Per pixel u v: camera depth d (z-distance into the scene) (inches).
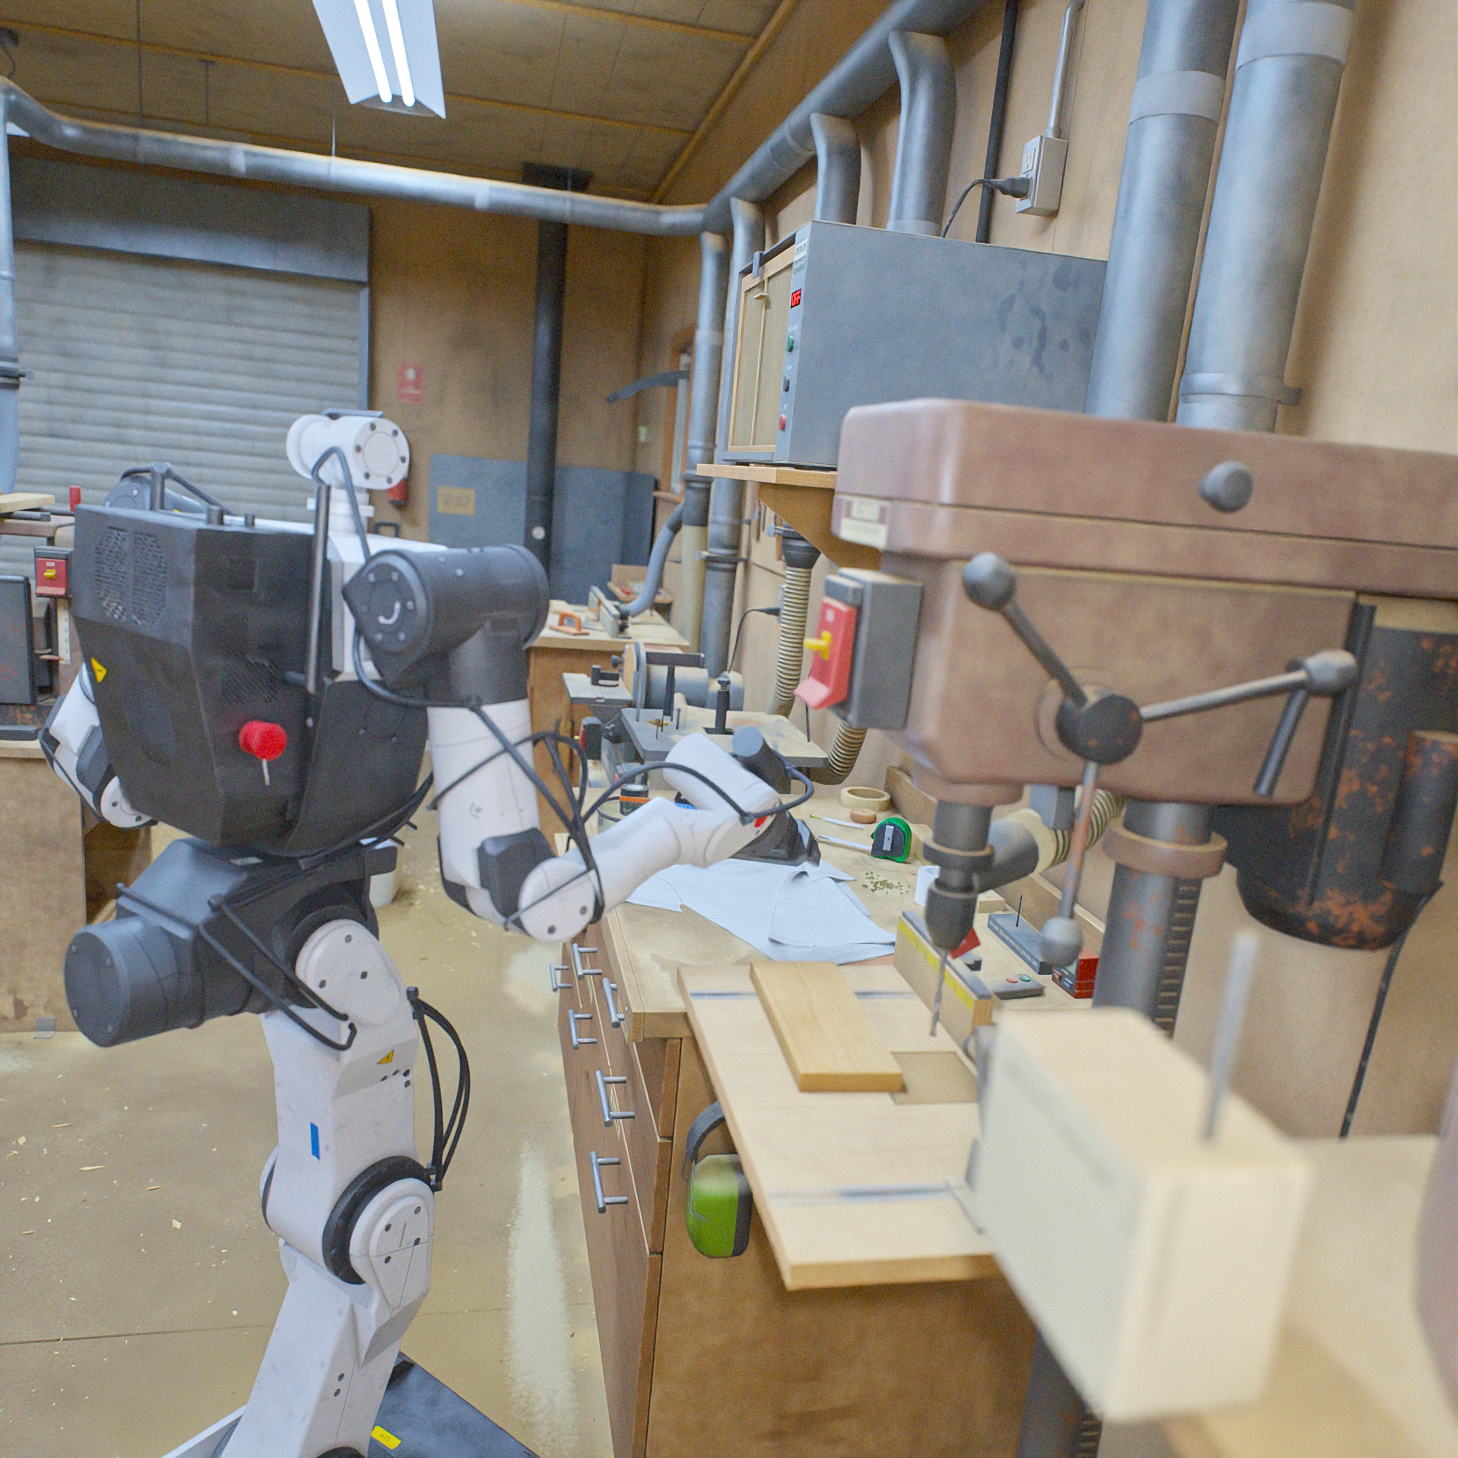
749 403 72.51
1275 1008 50.77
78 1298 80.71
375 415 46.12
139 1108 103.37
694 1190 55.01
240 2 160.95
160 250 236.79
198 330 247.69
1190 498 32.92
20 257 238.73
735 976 47.51
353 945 47.21
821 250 59.12
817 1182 34.07
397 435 45.39
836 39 122.68
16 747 107.38
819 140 107.94
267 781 41.99
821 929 66.23
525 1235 91.01
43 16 174.99
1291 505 33.60
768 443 67.92
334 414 47.61
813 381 60.56
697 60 165.93
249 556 39.68
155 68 194.78
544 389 245.78
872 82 97.60
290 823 43.69
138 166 239.83
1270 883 39.86
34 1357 75.44
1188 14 52.65
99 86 208.78
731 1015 44.05
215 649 39.38
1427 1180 21.57
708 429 167.67
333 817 44.50
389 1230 51.45
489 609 39.99
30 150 235.60
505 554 41.61
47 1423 70.67
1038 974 63.16
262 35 173.32
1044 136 72.93
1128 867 40.08
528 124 205.64
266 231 239.72
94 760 49.78
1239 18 56.27
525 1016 126.52
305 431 46.20
